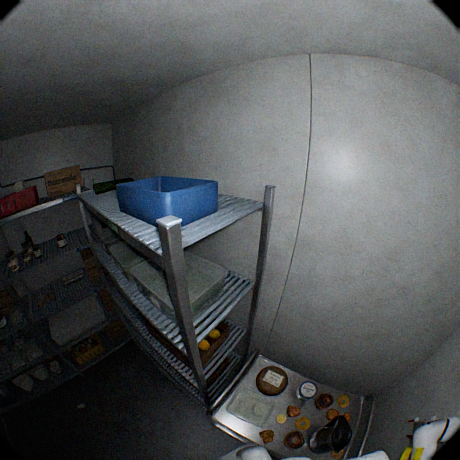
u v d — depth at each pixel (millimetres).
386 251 432
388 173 368
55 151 944
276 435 435
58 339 872
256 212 705
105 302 1343
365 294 511
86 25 139
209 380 862
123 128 1163
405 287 400
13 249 762
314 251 603
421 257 346
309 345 740
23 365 518
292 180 574
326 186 509
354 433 317
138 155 1118
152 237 358
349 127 398
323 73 369
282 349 868
